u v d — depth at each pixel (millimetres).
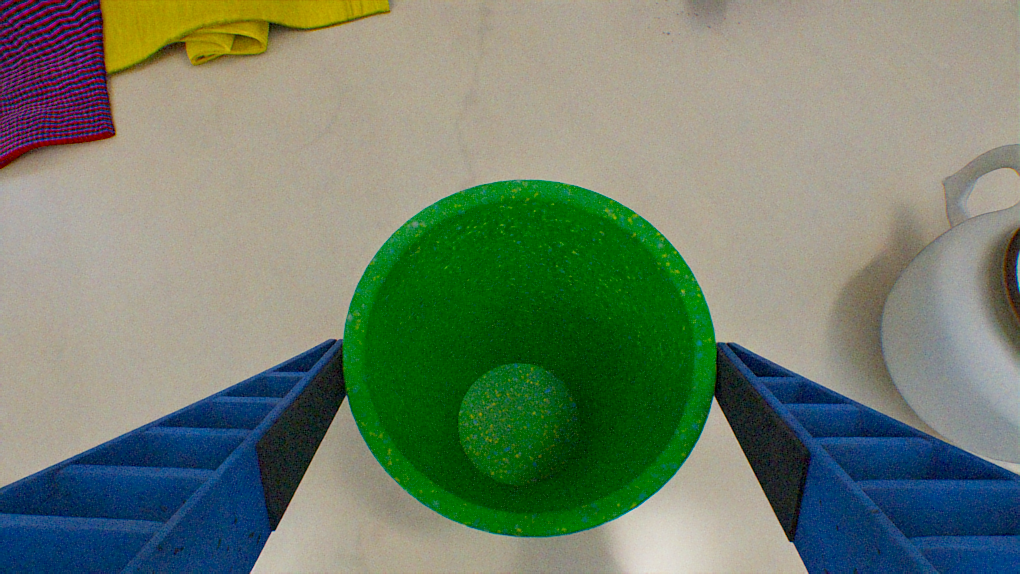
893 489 80
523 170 278
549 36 312
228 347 244
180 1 295
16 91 290
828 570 85
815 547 89
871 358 242
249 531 92
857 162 281
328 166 279
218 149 283
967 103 296
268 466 97
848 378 239
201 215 269
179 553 73
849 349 244
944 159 282
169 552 71
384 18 317
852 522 79
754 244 263
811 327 248
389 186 275
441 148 283
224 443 97
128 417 232
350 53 307
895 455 92
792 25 316
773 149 284
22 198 273
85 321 248
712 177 277
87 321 248
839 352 243
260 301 252
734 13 320
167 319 249
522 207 155
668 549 214
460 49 308
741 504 220
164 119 291
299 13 310
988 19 320
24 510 82
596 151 283
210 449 97
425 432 171
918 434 94
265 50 302
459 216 152
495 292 188
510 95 296
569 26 315
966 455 88
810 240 264
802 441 94
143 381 238
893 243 263
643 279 154
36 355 242
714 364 132
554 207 154
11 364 240
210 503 81
